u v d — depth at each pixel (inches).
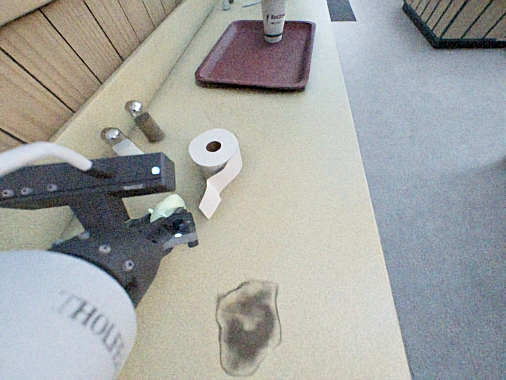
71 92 11.68
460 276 39.16
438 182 51.01
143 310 8.89
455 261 40.69
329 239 10.11
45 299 2.65
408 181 51.73
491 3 71.18
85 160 4.28
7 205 4.79
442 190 49.70
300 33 23.49
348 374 7.34
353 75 80.45
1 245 8.67
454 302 36.91
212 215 11.27
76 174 5.04
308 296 8.79
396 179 52.29
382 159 56.19
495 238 42.65
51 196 4.85
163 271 9.76
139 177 5.17
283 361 7.65
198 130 15.34
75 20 11.56
